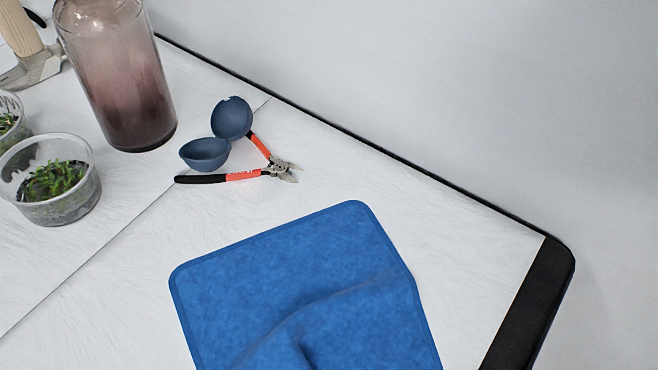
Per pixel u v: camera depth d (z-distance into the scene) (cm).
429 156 63.2
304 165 62.1
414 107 59.2
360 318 50.0
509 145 54.8
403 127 62.5
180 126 65.5
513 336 49.7
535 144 52.8
